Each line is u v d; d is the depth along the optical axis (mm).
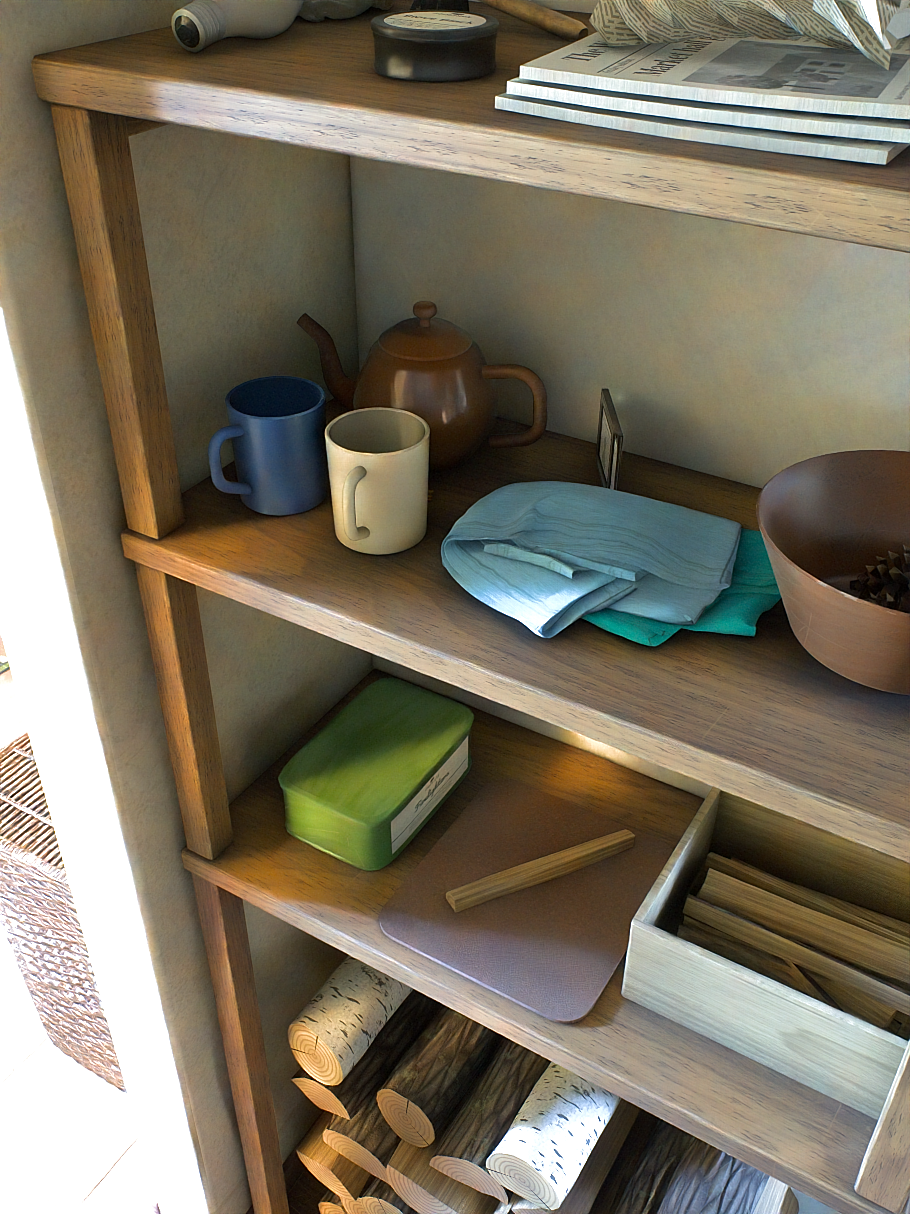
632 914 1114
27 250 818
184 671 1032
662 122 593
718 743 756
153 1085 1422
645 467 1055
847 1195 901
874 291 897
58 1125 1853
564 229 1007
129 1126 1853
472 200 1040
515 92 622
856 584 857
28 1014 2018
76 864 1220
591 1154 1352
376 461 880
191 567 934
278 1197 1574
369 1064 1433
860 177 536
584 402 1084
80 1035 1852
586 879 1149
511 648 836
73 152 780
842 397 952
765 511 812
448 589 896
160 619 1002
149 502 928
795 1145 932
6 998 2044
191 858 1179
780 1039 961
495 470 1049
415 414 992
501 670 816
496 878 1125
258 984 1456
